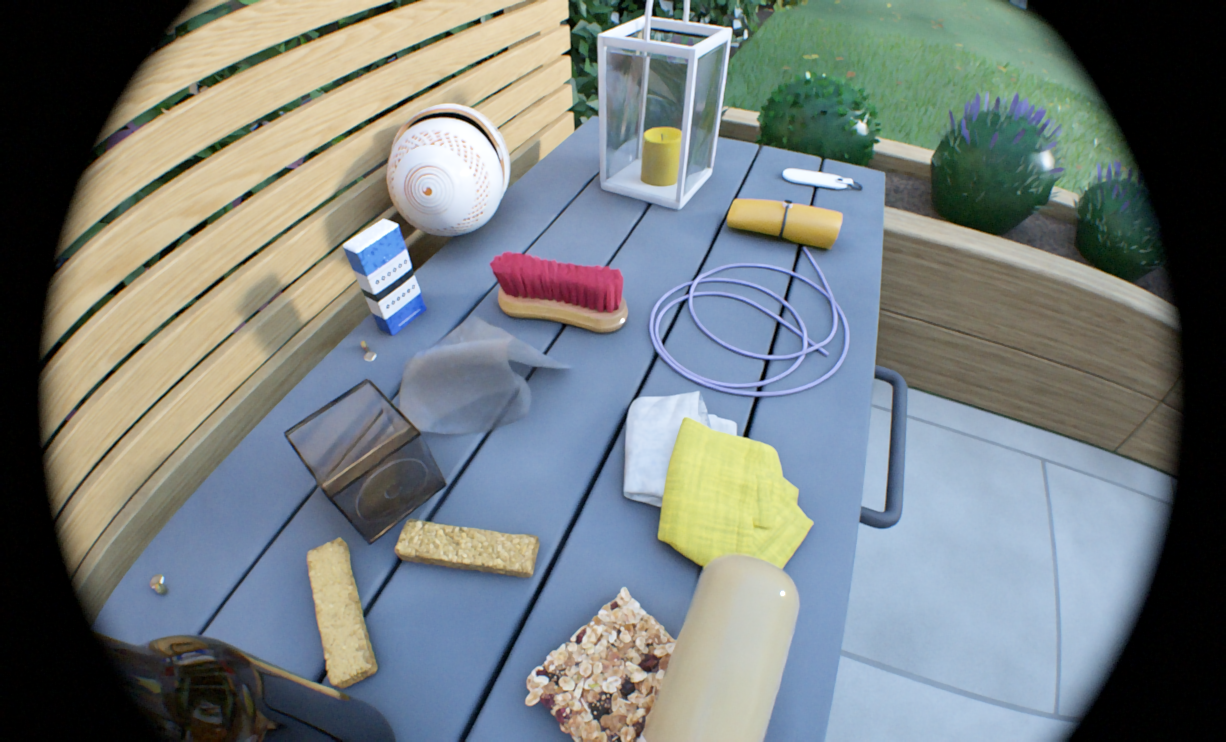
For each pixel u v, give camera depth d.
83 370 0.359
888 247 0.994
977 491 1.023
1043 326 0.958
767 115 1.100
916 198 1.140
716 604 0.267
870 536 0.964
